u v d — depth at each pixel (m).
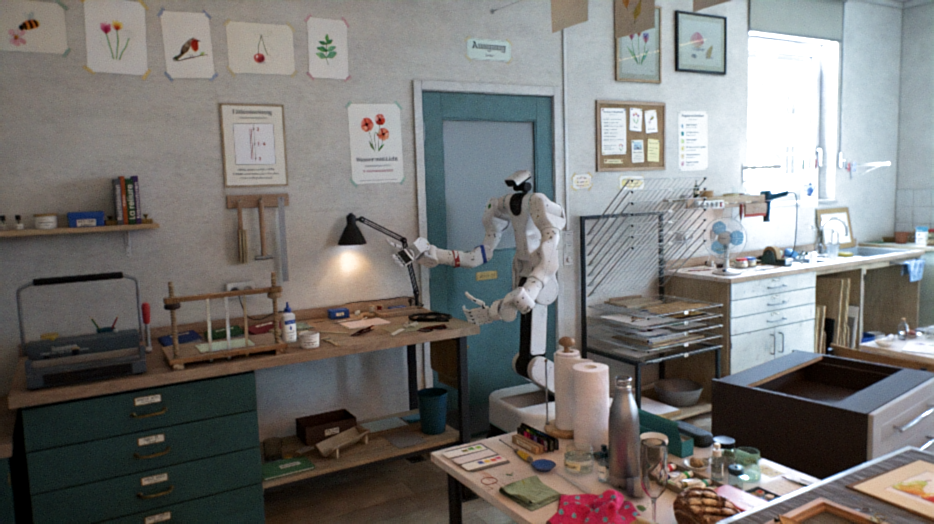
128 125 3.084
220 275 3.334
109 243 3.082
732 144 5.103
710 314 4.340
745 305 4.442
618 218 4.251
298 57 3.443
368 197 3.687
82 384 2.458
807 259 5.142
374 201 3.707
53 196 2.960
